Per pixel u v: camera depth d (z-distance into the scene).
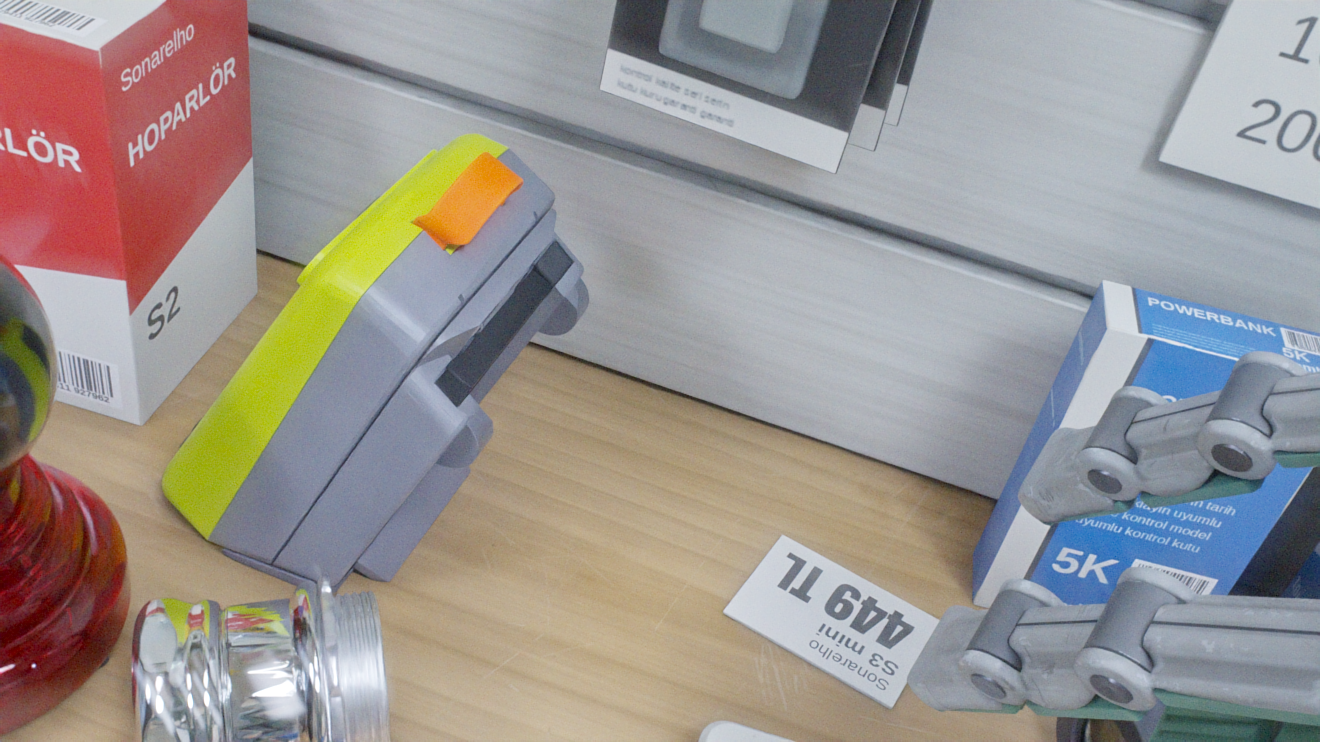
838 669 0.426
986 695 0.269
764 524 0.472
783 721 0.409
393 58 0.464
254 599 0.411
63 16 0.377
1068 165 0.411
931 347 0.465
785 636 0.432
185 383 0.478
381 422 0.358
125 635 0.393
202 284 0.473
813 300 0.469
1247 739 0.294
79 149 0.390
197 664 0.328
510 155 0.395
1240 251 0.410
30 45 0.372
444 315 0.345
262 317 0.513
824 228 0.451
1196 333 0.385
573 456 0.483
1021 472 0.437
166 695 0.322
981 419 0.477
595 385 0.515
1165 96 0.389
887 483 0.500
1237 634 0.213
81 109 0.381
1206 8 0.380
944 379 0.471
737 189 0.459
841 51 0.338
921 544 0.478
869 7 0.329
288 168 0.508
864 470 0.503
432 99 0.472
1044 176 0.415
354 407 0.359
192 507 0.411
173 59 0.408
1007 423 0.474
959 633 0.283
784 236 0.457
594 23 0.433
